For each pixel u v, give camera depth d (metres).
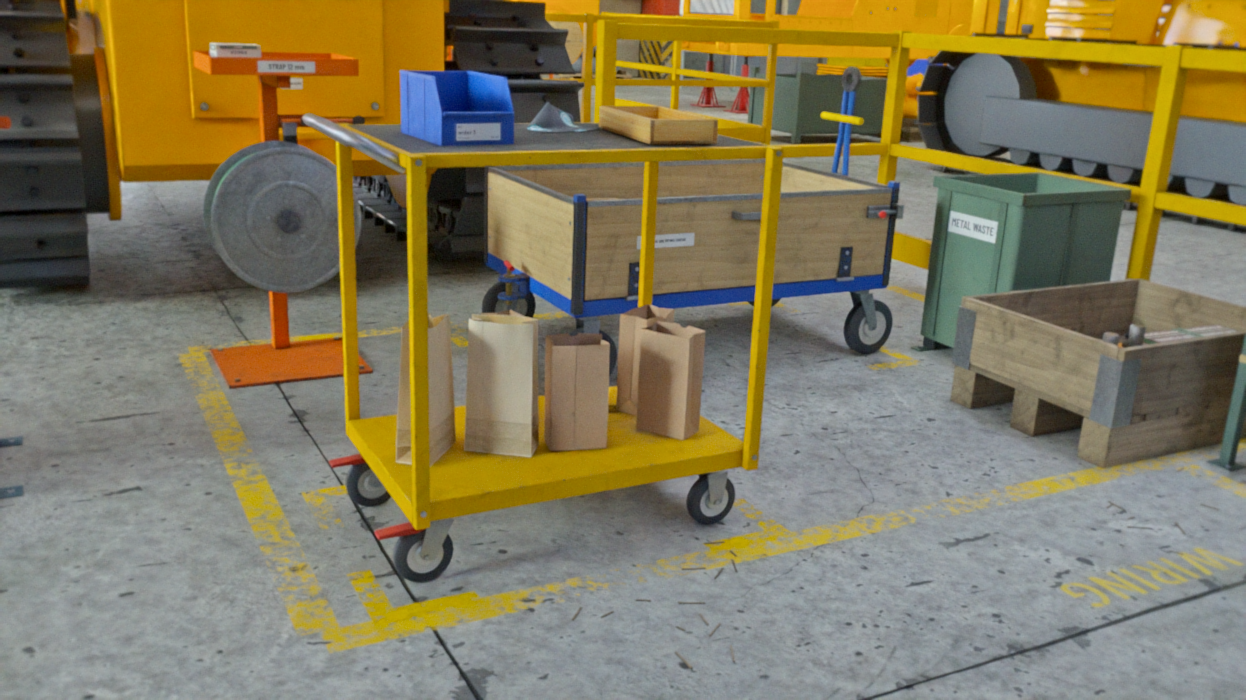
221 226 3.324
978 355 3.390
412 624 2.132
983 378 3.438
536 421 2.473
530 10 4.825
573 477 2.336
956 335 3.461
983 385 3.447
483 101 2.286
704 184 4.289
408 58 4.170
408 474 2.316
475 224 4.717
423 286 2.035
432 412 2.356
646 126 2.256
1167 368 3.027
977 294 3.817
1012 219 3.645
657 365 2.548
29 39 3.797
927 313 4.045
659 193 4.209
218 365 3.532
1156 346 2.979
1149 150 3.836
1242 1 7.188
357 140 1.978
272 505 2.604
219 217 3.314
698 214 3.436
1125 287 3.741
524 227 3.620
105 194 4.136
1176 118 3.779
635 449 2.498
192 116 3.874
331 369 3.536
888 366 3.843
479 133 2.142
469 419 2.430
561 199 3.338
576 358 2.411
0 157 3.675
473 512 2.245
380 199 6.171
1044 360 3.165
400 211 5.872
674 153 2.228
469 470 2.349
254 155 3.309
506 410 2.408
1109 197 3.775
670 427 2.570
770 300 2.410
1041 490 2.870
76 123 3.800
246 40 3.876
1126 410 2.992
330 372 3.507
